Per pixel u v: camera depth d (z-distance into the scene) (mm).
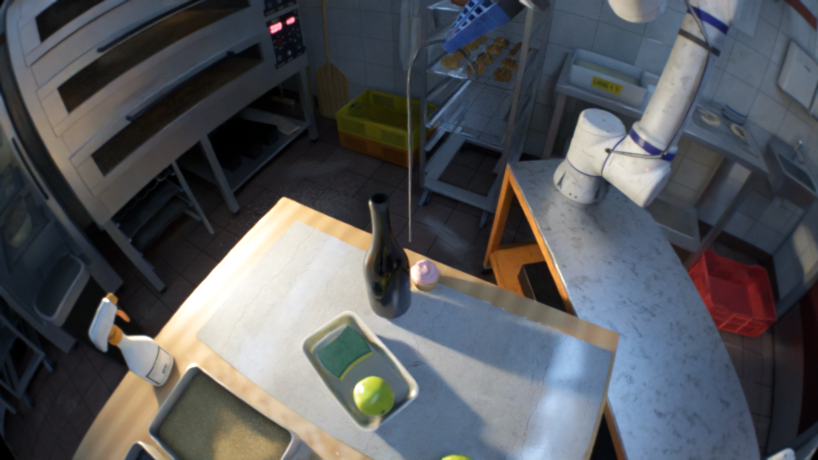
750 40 1087
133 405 537
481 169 2384
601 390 582
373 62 2410
